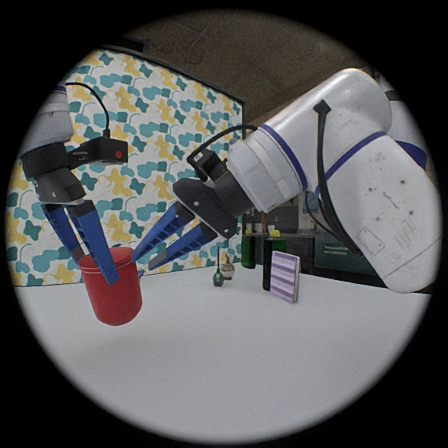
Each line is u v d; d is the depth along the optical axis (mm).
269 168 201
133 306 301
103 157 246
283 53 1623
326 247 1446
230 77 1993
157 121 893
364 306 494
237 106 1210
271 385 244
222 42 1522
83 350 299
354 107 176
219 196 233
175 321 439
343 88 179
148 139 869
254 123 2883
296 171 201
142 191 856
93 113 721
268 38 1453
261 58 1711
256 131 220
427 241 127
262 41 1494
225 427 178
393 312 434
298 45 1501
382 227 153
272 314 479
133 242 833
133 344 337
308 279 804
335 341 343
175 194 222
